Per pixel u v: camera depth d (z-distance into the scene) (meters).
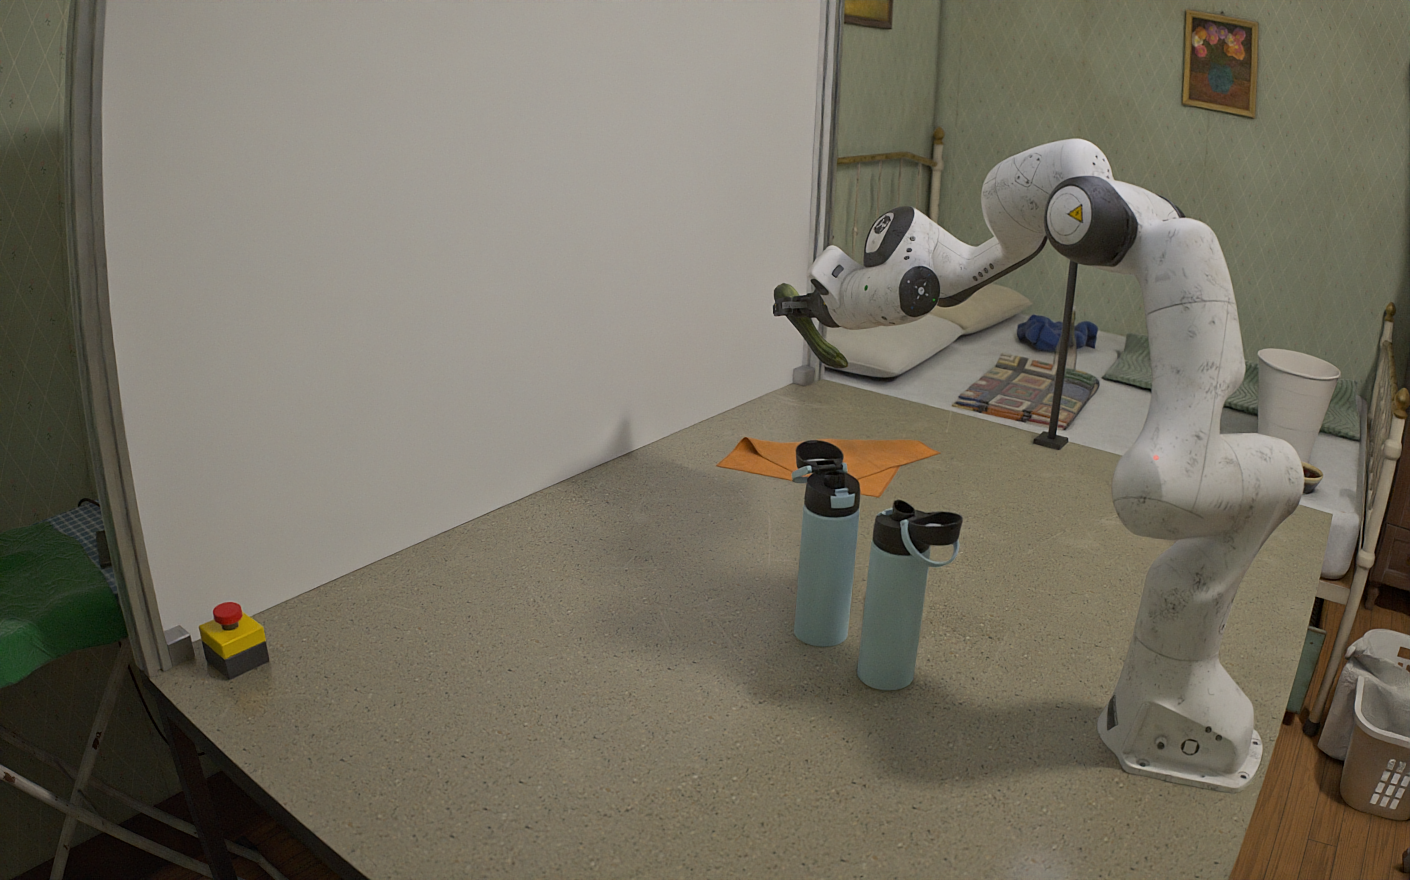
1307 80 3.211
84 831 1.694
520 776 1.103
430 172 1.455
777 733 1.201
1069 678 1.315
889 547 1.225
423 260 1.488
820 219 2.323
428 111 1.421
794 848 1.015
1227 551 1.068
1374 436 3.083
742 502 1.809
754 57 2.022
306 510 1.416
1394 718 2.198
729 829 1.040
